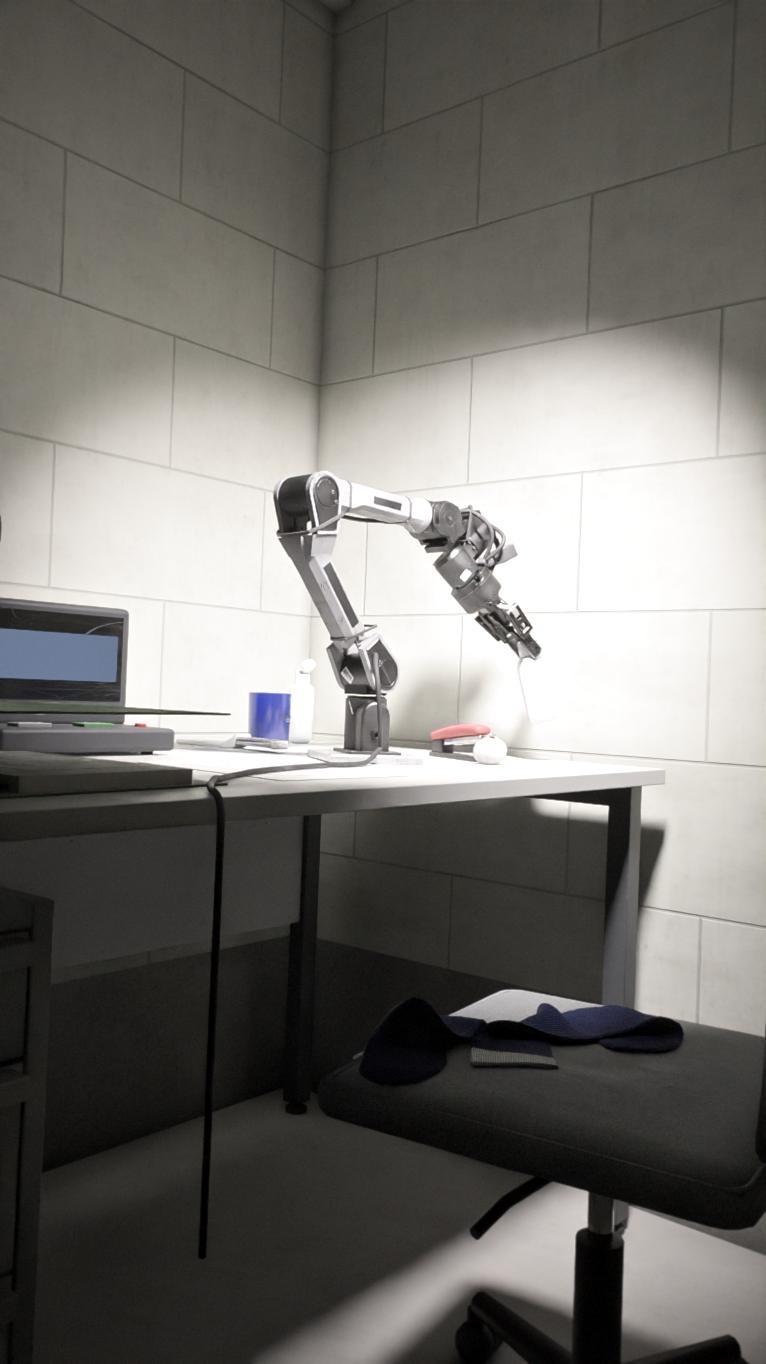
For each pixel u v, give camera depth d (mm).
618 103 1976
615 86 1981
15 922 970
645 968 1885
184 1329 1481
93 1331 1469
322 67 2399
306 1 2358
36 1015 989
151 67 2053
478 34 2176
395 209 2295
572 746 1988
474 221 2166
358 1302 1560
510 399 2098
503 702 2085
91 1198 1839
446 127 2218
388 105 2317
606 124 1990
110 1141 2034
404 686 2237
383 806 1258
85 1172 1935
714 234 1853
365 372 2332
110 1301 1540
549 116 2066
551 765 1776
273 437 2311
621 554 1940
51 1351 1423
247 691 2270
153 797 1044
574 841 1979
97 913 1859
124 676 1741
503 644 2089
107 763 1195
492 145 2146
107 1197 1845
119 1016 2042
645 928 1887
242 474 2246
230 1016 2254
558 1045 1256
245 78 2231
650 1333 1516
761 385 1793
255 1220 1784
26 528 1874
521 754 2056
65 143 1917
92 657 1697
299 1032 2224
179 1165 1975
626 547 1934
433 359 2219
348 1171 1977
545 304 2057
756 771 1776
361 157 2360
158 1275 1611
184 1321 1499
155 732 1630
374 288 2324
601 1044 1263
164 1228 1748
